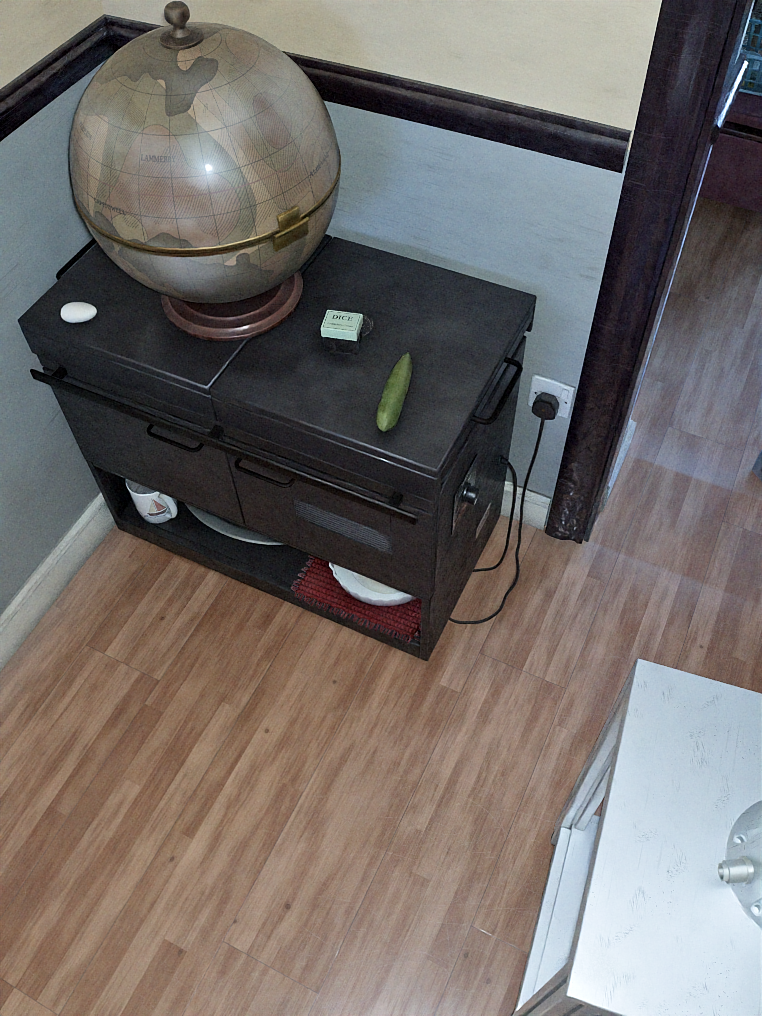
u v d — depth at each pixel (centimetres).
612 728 112.7
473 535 176.0
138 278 128.1
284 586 184.0
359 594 177.4
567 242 141.5
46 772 171.3
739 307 244.5
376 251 155.9
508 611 190.0
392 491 136.7
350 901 156.3
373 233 158.8
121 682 182.3
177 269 121.7
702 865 90.4
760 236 262.9
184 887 158.2
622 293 141.4
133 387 147.4
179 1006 146.7
